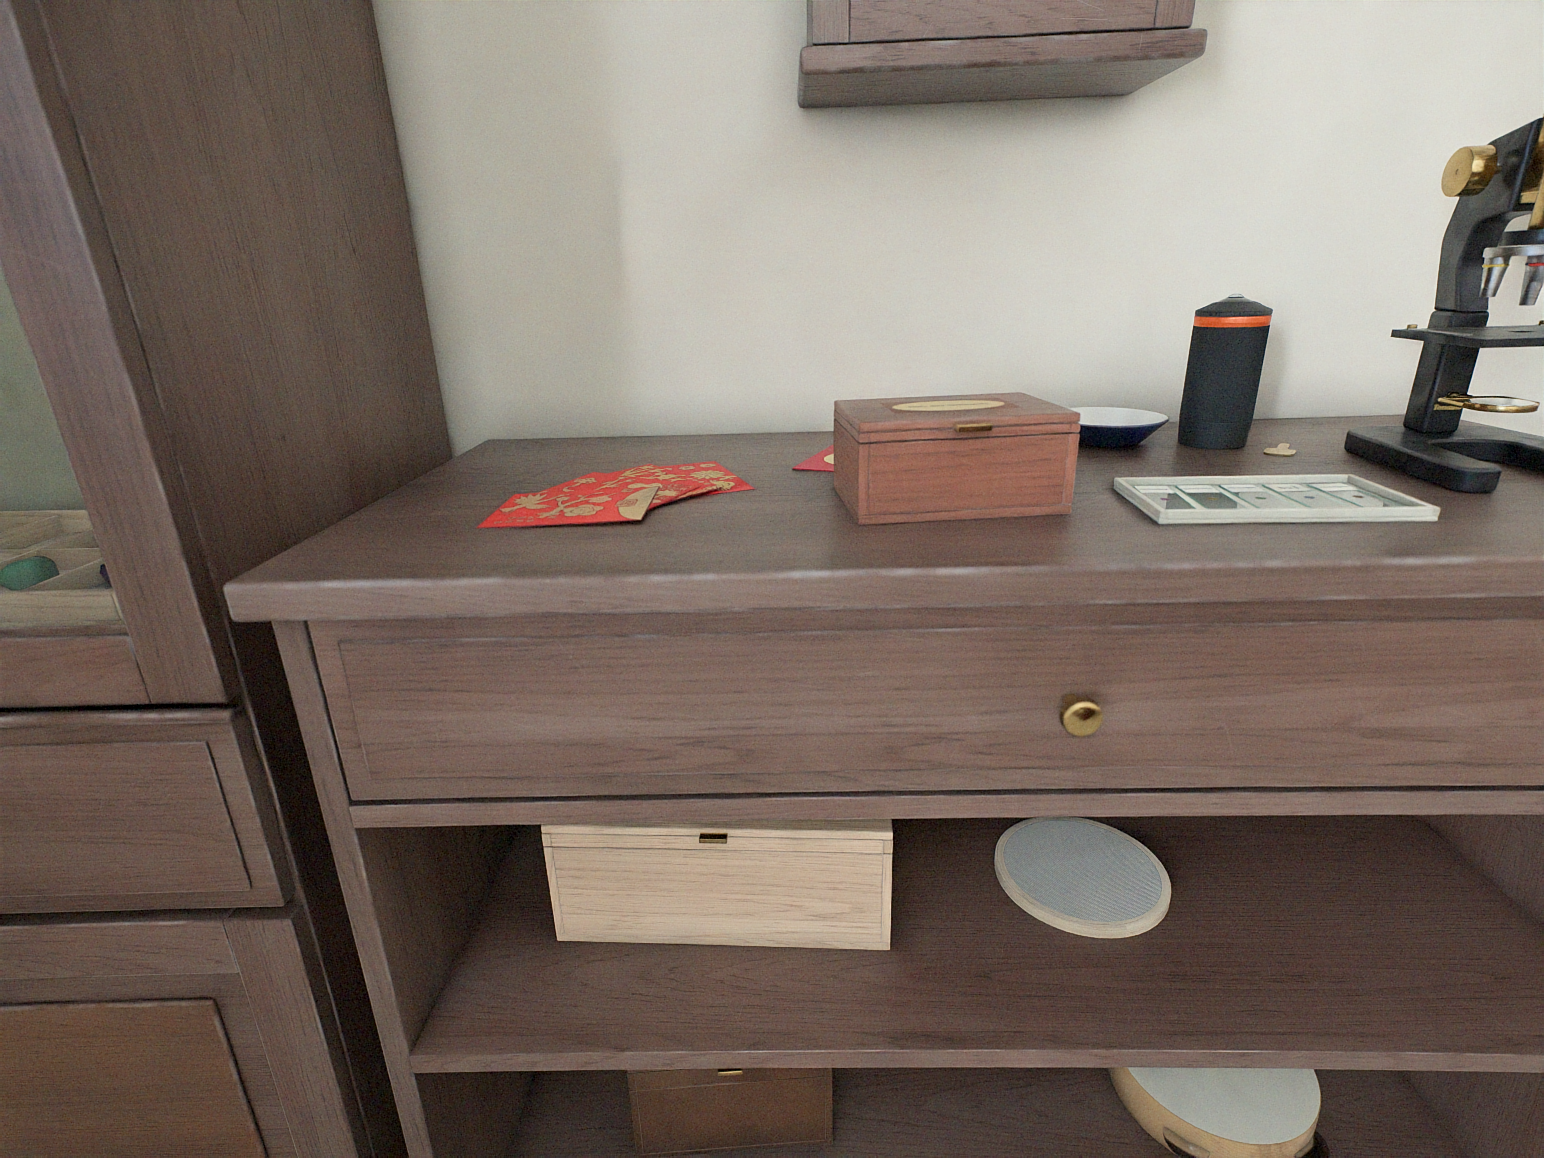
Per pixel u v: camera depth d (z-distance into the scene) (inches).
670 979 27.46
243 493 22.17
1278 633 19.66
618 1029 25.72
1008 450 21.51
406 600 18.96
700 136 31.78
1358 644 19.73
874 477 21.43
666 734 20.90
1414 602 19.46
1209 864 31.99
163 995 25.26
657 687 20.42
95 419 18.81
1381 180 32.03
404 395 31.46
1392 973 27.05
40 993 25.27
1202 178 32.06
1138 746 20.81
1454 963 27.40
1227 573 18.44
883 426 20.98
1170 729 20.62
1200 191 32.22
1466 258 25.82
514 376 35.08
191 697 21.31
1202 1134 31.60
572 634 20.08
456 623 20.02
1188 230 32.71
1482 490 22.91
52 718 21.12
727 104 31.39
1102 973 27.24
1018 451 21.54
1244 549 19.17
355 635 20.17
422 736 21.02
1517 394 34.78
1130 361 34.49
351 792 21.79
